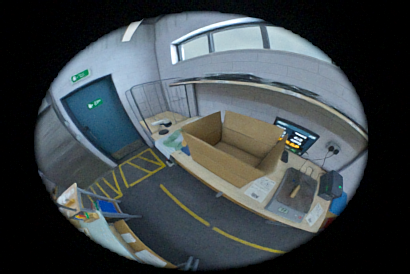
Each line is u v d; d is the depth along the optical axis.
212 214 0.907
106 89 0.859
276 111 0.602
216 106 1.033
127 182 1.322
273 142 0.500
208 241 0.505
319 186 0.300
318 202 0.198
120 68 0.687
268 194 0.421
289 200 0.297
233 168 0.367
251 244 0.335
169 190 1.256
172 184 1.348
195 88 1.026
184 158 0.735
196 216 0.890
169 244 0.423
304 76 0.232
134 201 1.022
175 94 1.386
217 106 1.024
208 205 1.035
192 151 0.591
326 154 0.341
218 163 0.448
